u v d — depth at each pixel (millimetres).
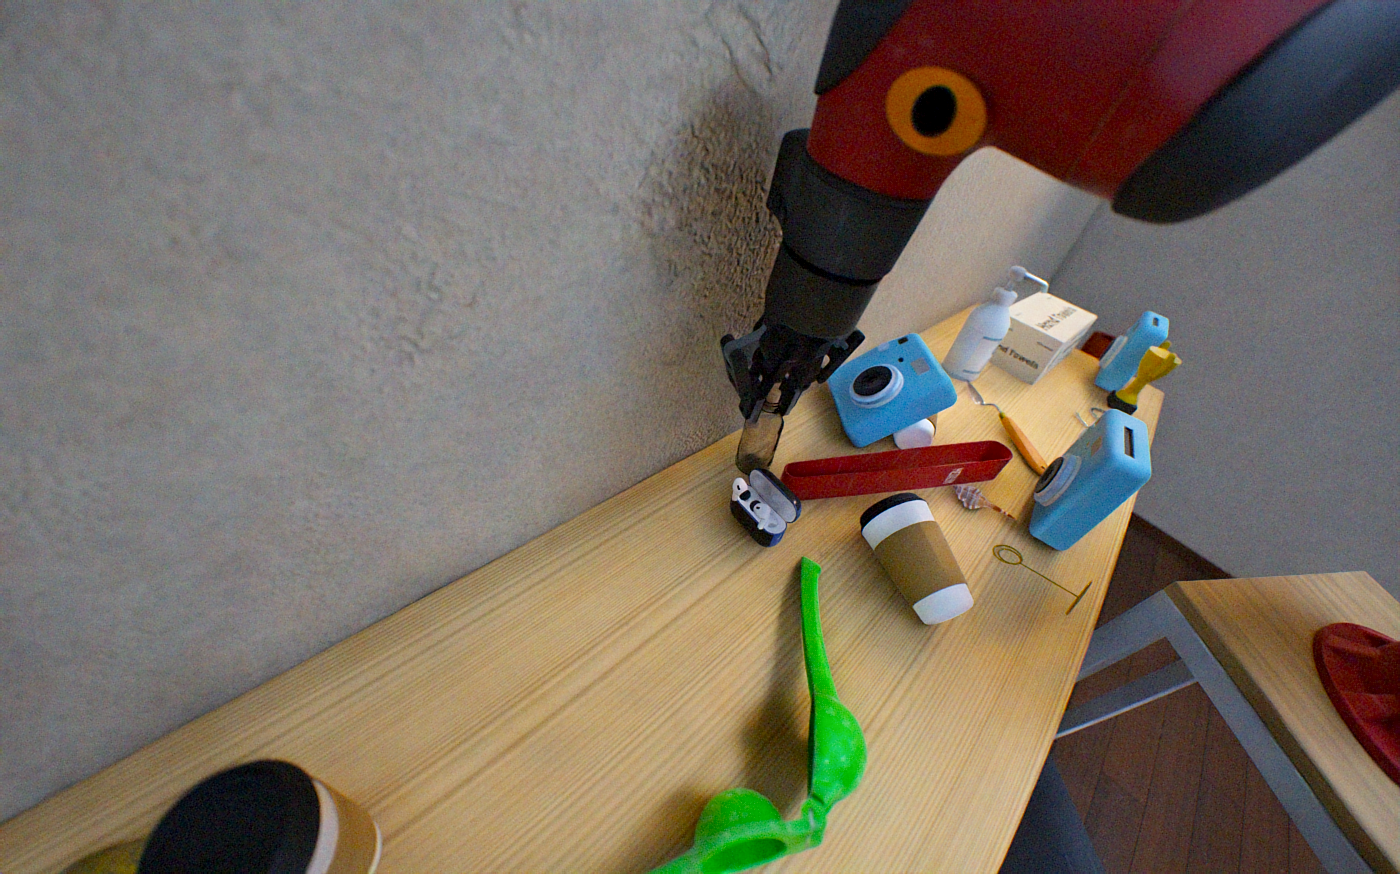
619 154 232
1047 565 425
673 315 337
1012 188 684
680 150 255
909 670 333
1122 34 128
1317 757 274
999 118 170
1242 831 894
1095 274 1433
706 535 403
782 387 419
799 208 255
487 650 306
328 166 156
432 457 266
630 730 281
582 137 214
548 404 305
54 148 105
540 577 352
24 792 193
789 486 430
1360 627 357
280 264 163
